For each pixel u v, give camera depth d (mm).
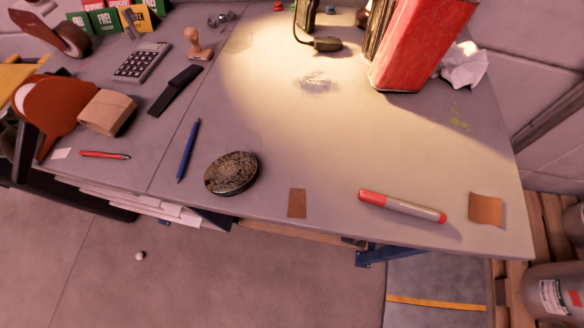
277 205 336
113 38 591
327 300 1078
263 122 409
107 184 373
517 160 1013
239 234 1253
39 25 448
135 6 542
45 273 1162
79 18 584
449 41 323
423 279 1053
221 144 391
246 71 476
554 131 783
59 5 714
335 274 1133
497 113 398
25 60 755
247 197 344
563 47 511
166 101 438
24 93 334
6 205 1393
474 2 264
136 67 487
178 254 1212
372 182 345
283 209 333
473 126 385
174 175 368
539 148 895
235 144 390
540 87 642
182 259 1199
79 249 1234
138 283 1142
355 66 468
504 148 361
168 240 1250
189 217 797
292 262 1172
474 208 313
